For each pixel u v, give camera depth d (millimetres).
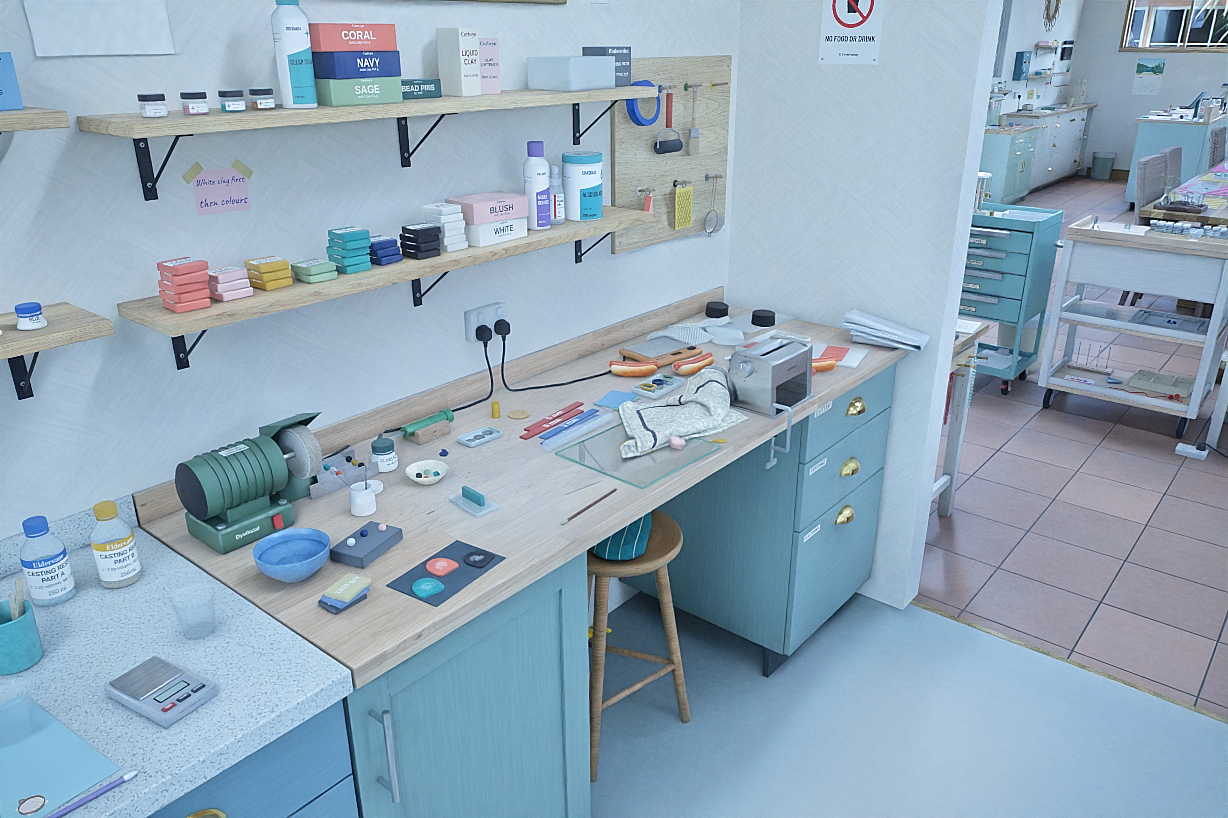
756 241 2907
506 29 2049
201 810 1175
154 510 1666
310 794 1314
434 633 1389
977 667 2692
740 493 2512
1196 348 5420
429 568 1507
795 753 2371
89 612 1405
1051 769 2318
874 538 2886
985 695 2578
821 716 2499
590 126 2259
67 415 1526
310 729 1285
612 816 2180
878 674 2663
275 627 1368
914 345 2564
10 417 1460
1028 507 3602
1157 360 5222
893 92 2496
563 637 1706
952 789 2257
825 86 2614
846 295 2762
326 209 1808
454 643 1475
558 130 2250
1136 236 4046
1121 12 11285
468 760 1588
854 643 2798
